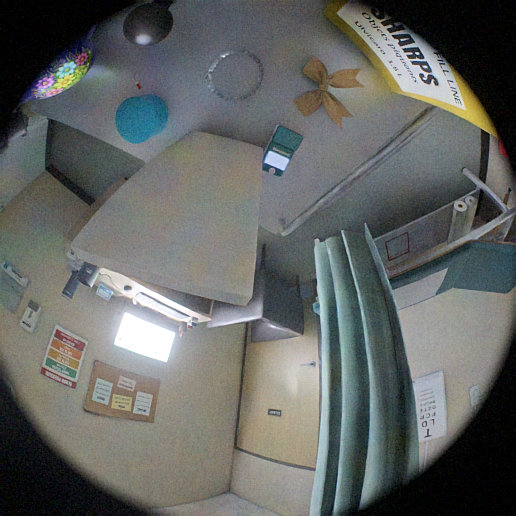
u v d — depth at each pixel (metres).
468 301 0.710
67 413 0.500
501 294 0.440
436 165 0.757
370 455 0.282
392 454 0.266
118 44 0.077
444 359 0.682
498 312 0.423
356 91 0.128
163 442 0.913
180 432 1.081
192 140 0.167
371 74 0.105
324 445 0.413
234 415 1.597
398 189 1.018
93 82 0.109
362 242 0.993
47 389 0.477
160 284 0.077
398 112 0.129
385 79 0.099
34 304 0.611
